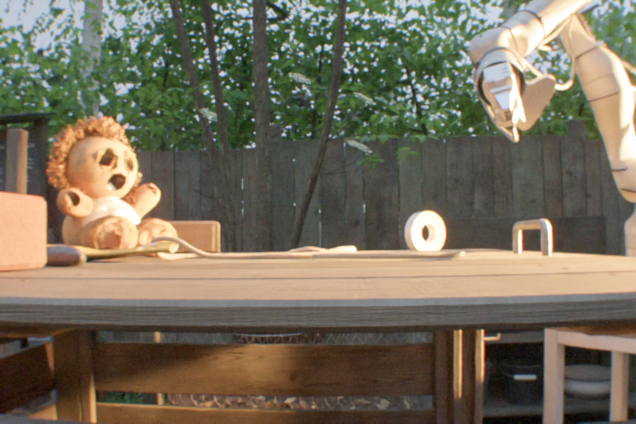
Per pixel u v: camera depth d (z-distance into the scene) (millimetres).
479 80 895
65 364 1345
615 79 1078
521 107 852
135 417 1352
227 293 286
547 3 1025
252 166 3460
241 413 1333
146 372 1354
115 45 12992
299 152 3445
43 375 1298
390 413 1307
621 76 1082
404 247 3376
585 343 1063
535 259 634
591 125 4196
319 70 4415
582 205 3307
